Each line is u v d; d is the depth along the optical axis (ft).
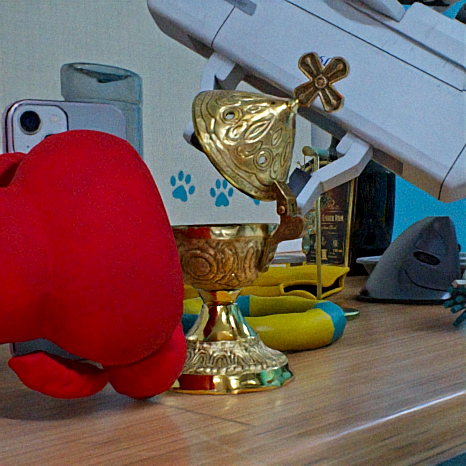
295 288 2.691
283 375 1.332
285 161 1.315
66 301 1.011
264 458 0.959
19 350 1.508
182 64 4.537
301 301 1.852
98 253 1.004
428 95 1.334
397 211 5.678
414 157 1.318
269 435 1.044
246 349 1.336
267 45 1.399
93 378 1.111
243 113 1.275
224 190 4.758
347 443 1.054
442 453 1.212
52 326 1.047
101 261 1.004
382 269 2.430
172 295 1.059
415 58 1.360
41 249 1.004
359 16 1.392
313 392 1.274
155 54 4.404
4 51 3.787
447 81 1.342
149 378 1.166
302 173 1.373
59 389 1.084
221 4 1.430
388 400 1.211
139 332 1.043
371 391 1.271
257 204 4.948
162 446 1.008
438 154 1.310
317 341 1.622
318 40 1.386
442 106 1.326
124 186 1.040
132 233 1.021
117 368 1.168
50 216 1.015
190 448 0.997
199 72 4.625
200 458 0.957
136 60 4.316
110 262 1.006
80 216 1.010
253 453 0.971
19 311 1.004
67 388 1.089
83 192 1.022
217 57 1.438
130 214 1.027
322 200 3.271
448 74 1.344
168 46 4.467
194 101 1.310
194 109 1.294
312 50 1.384
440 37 1.350
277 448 0.988
